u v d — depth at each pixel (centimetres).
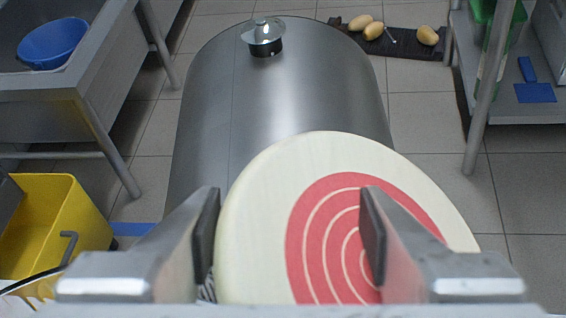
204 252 11.7
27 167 173.8
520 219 133.7
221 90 94.6
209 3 234.8
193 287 11.4
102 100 141.1
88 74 123.5
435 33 182.5
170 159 167.0
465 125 159.9
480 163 148.5
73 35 157.2
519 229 131.7
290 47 99.0
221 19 223.5
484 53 120.4
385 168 16.8
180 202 82.5
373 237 12.0
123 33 153.6
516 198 138.4
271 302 12.1
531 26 150.7
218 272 12.3
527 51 142.9
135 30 161.7
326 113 87.2
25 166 174.2
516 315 6.5
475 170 147.0
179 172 89.1
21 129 141.9
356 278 13.8
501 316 6.5
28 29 164.7
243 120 85.9
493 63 114.0
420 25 200.4
